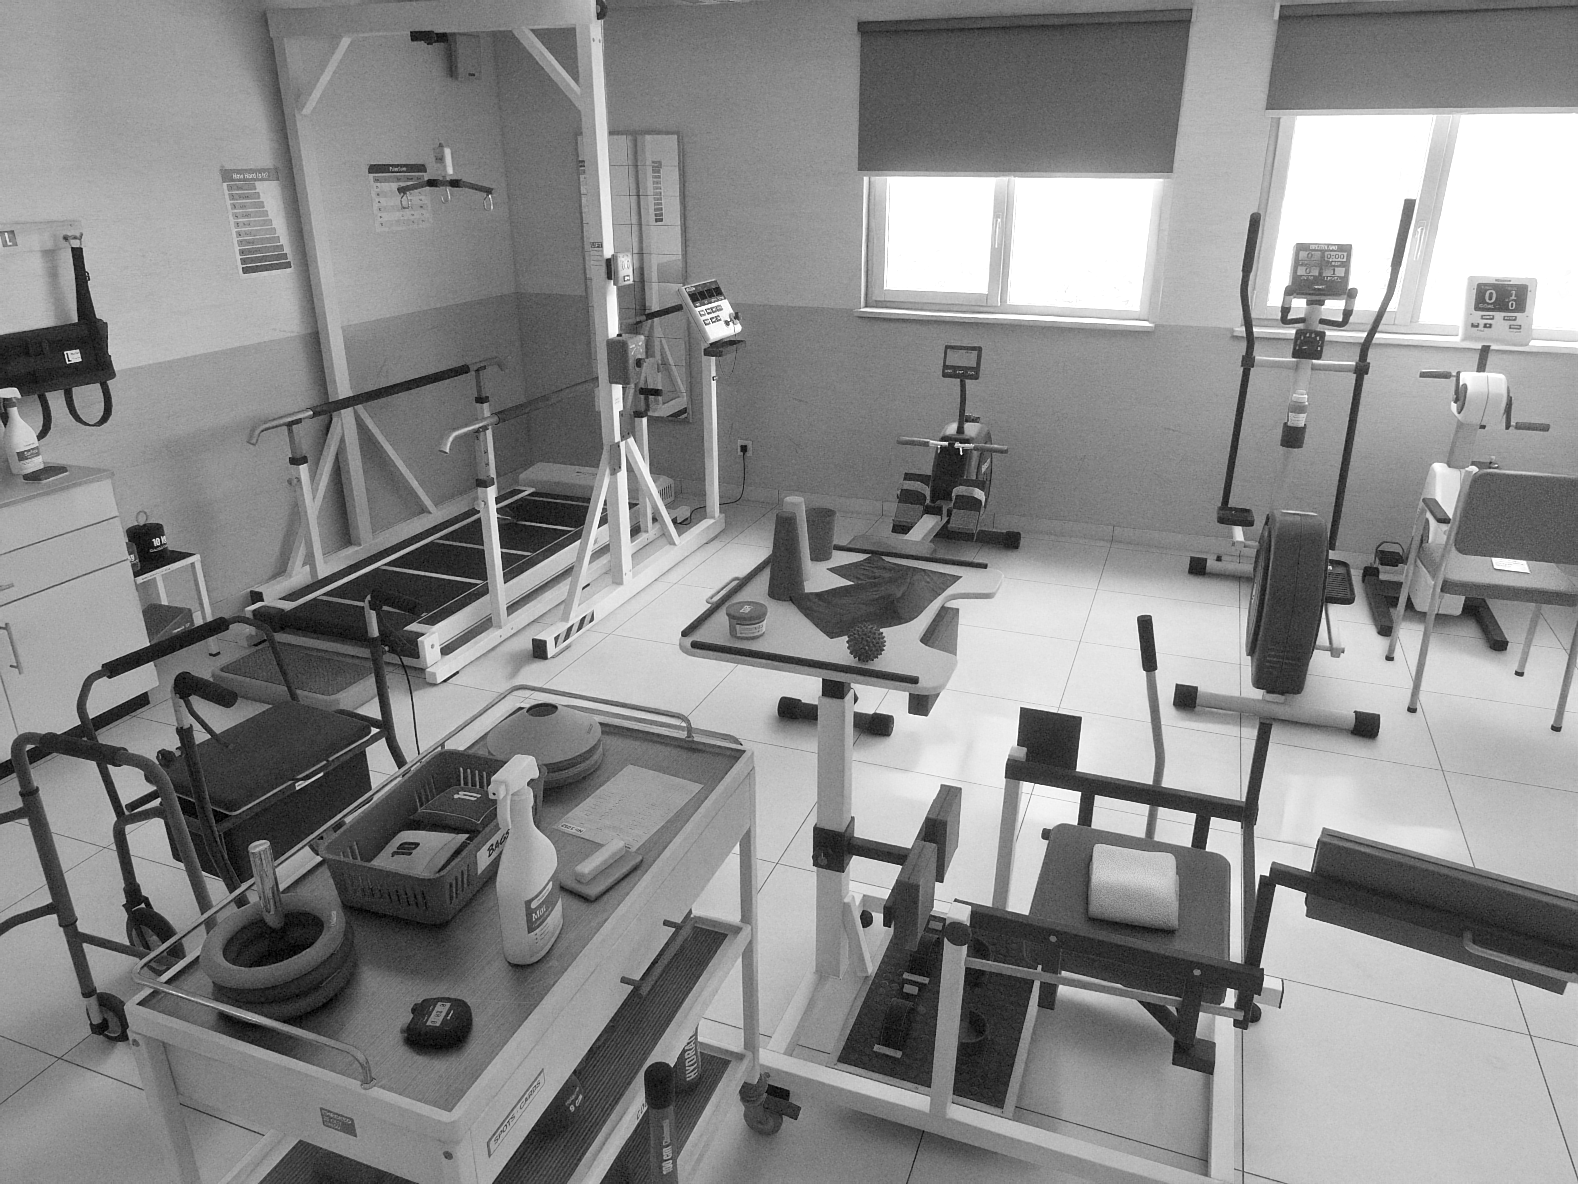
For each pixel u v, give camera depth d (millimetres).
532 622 4575
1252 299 4976
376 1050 1272
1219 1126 2094
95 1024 2364
